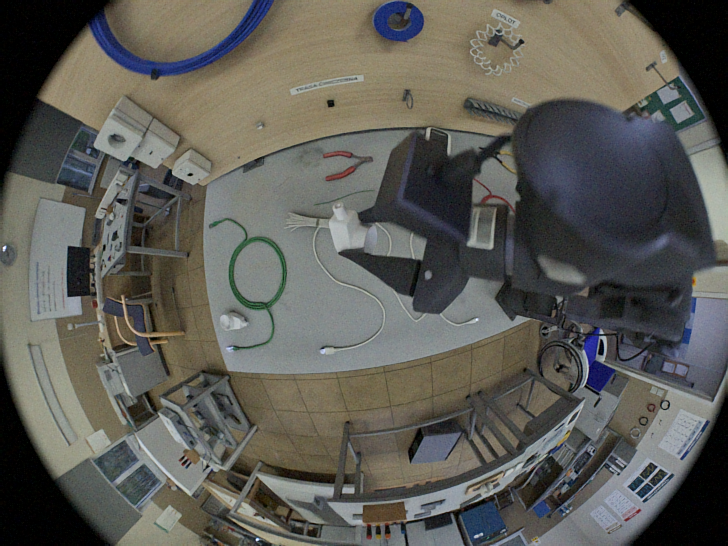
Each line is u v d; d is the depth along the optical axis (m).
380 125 0.344
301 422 1.177
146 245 1.177
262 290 0.397
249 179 0.397
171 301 1.177
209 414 0.837
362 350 0.397
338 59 0.149
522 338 1.177
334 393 1.177
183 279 1.177
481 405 1.177
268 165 0.397
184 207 1.177
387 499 0.429
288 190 0.397
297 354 0.397
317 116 0.281
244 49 0.076
